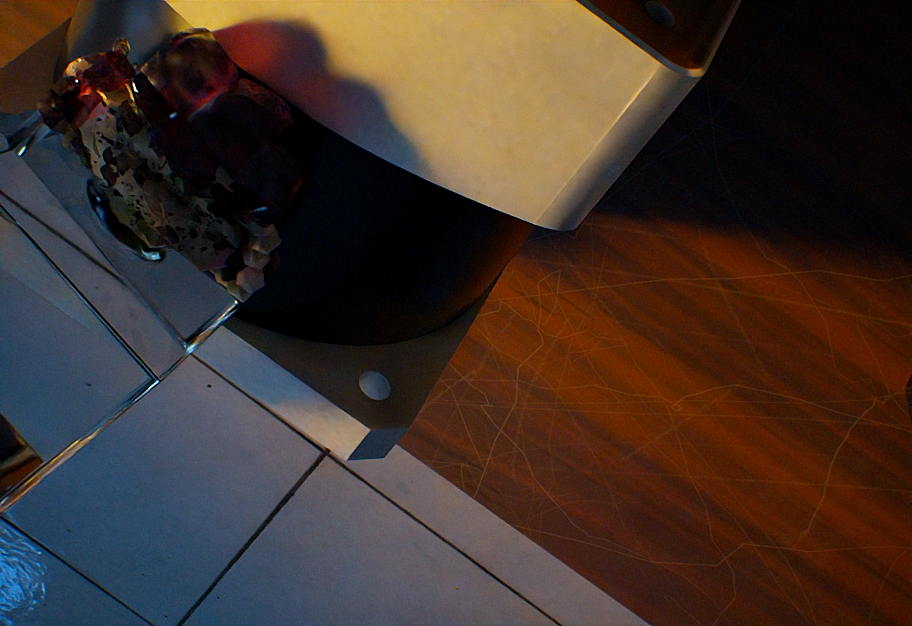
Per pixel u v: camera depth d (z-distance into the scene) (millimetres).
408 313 214
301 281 201
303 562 1658
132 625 1892
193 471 1632
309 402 210
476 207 195
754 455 297
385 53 167
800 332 274
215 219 176
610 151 164
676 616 337
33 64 220
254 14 171
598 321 291
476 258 209
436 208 192
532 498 331
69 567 1863
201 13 174
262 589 1724
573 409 309
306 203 190
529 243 286
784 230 261
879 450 284
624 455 312
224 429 1563
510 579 1533
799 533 306
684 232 270
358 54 169
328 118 176
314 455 1531
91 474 1714
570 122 163
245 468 1591
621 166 167
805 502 300
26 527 1843
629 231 275
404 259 200
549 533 337
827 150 248
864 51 234
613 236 277
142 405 1593
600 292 286
